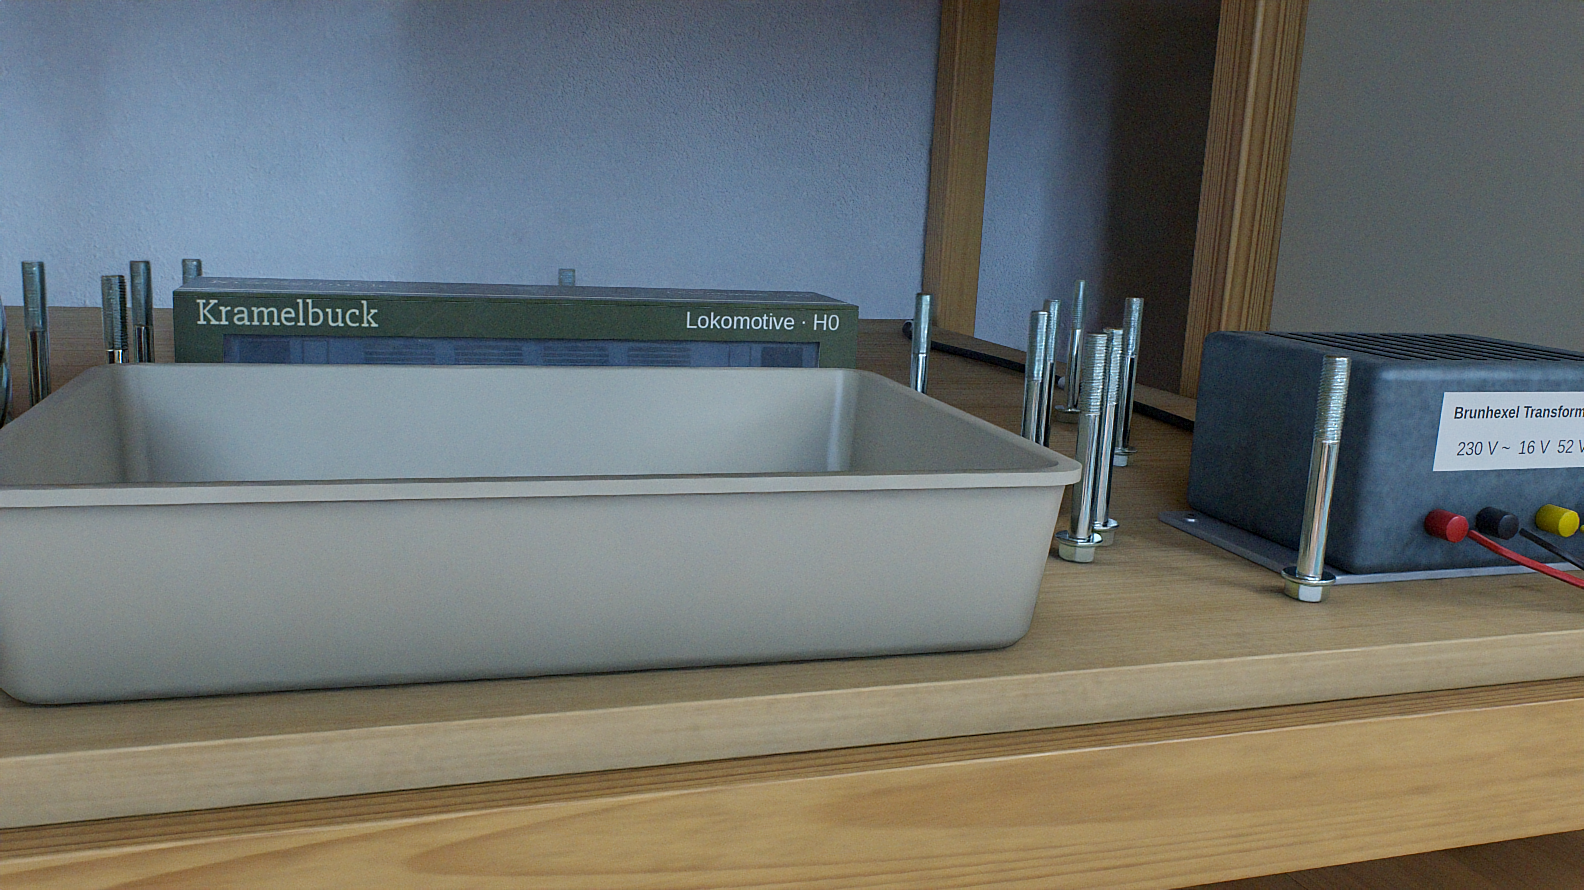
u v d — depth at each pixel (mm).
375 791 336
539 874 338
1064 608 456
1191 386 972
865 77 1387
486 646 359
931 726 385
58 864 300
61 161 1168
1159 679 407
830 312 606
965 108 1345
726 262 1379
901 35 1390
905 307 1454
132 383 496
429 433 530
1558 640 459
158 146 1190
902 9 1385
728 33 1332
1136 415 868
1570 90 715
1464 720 431
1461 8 783
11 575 319
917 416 509
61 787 311
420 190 1269
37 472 381
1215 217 942
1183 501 627
